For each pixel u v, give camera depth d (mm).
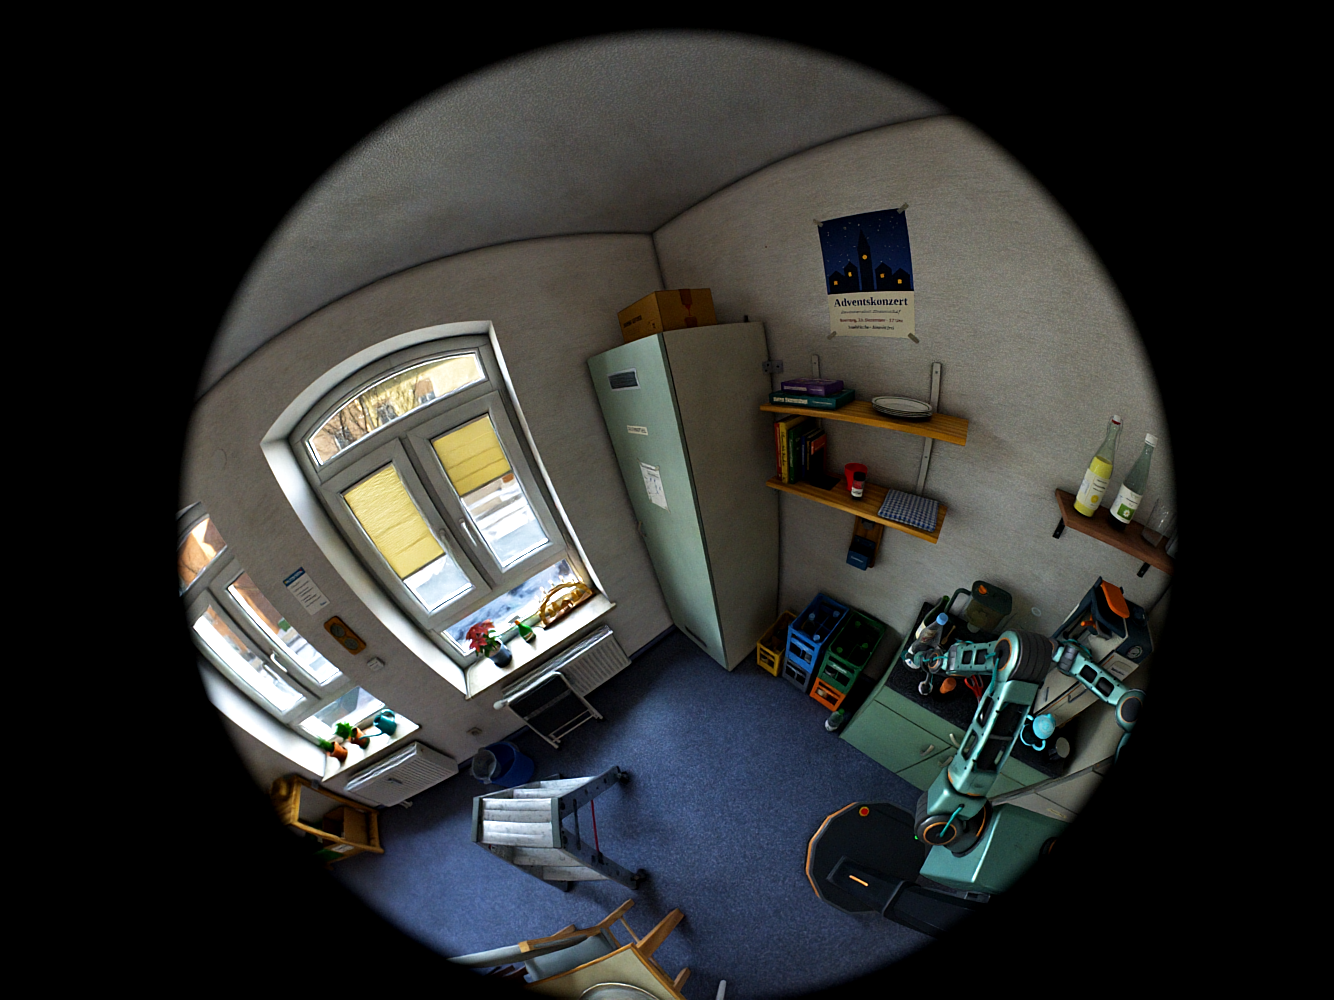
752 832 950
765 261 815
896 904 198
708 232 882
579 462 1344
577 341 1121
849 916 423
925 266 455
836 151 367
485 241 668
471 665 1466
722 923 547
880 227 470
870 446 929
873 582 1190
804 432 1024
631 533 1682
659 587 1982
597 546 1565
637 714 1683
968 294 410
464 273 713
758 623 1814
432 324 729
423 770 1035
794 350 966
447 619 1320
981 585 674
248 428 332
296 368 422
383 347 681
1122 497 203
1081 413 288
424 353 884
